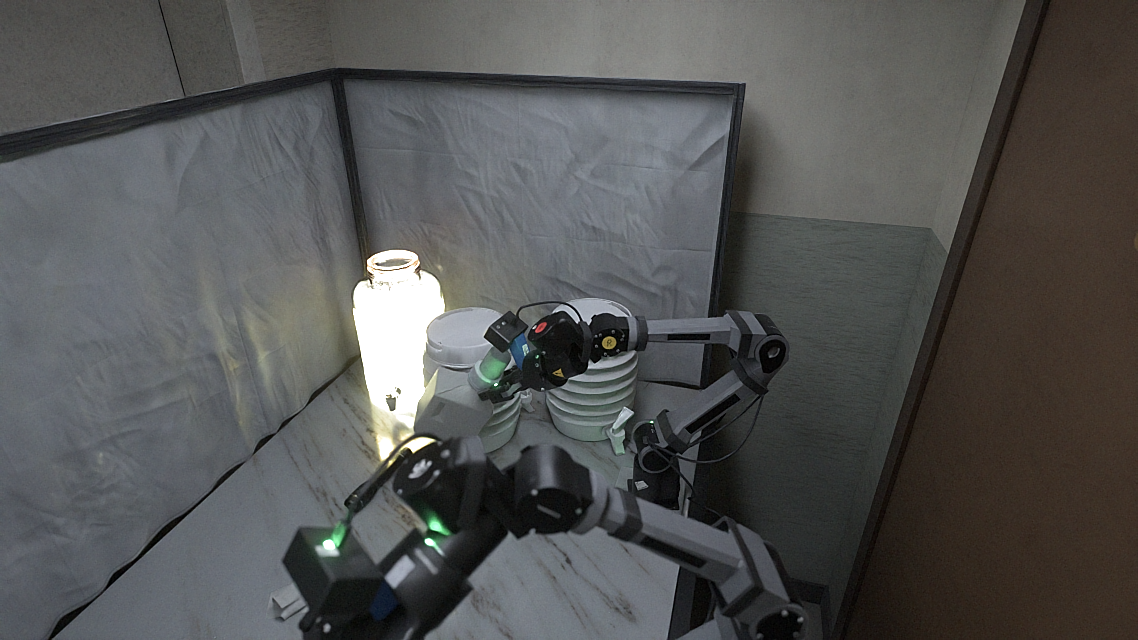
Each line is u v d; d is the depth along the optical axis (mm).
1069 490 730
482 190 1489
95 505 1032
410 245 1631
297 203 1401
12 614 923
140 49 1249
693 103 1273
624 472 1282
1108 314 699
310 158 1432
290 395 1458
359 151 1538
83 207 949
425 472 519
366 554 488
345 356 1667
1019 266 928
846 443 1702
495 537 547
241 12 1270
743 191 1469
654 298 1490
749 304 1594
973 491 985
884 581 1373
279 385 1425
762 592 582
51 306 927
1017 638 801
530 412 1487
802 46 1302
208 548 1134
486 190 1488
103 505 1043
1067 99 851
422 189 1544
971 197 1127
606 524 550
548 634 984
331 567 449
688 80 1254
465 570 536
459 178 1489
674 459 1190
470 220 1533
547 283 1557
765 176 1440
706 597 2003
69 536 987
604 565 1099
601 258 1492
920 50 1250
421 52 1525
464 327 1301
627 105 1315
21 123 1061
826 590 1932
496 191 1486
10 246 861
